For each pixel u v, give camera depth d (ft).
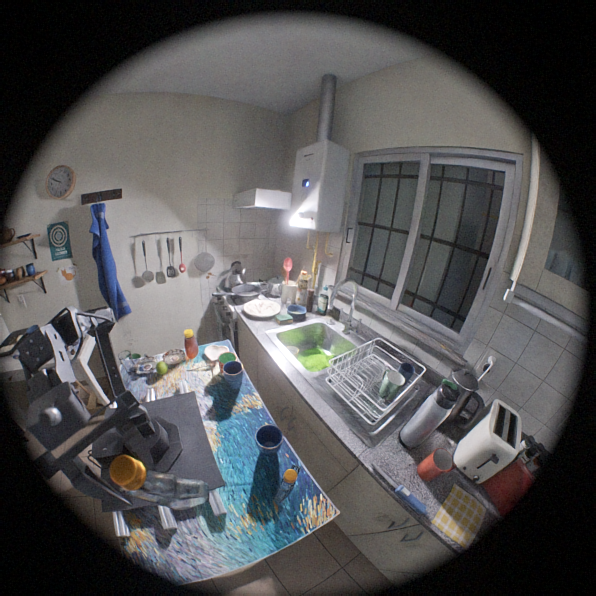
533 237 0.718
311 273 4.888
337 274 4.188
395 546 1.094
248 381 2.574
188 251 4.814
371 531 1.469
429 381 2.549
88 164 2.293
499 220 1.475
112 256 3.456
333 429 1.878
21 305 2.202
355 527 1.762
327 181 3.062
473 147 1.330
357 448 1.657
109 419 0.453
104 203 2.863
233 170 4.418
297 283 4.608
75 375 3.858
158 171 3.422
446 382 1.311
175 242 4.506
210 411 2.037
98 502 1.618
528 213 0.867
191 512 0.982
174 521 0.844
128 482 0.283
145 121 2.562
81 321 0.602
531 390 1.185
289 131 4.383
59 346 0.405
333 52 1.530
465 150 1.453
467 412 1.918
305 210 3.560
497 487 0.769
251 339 3.844
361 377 2.678
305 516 1.100
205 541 0.778
